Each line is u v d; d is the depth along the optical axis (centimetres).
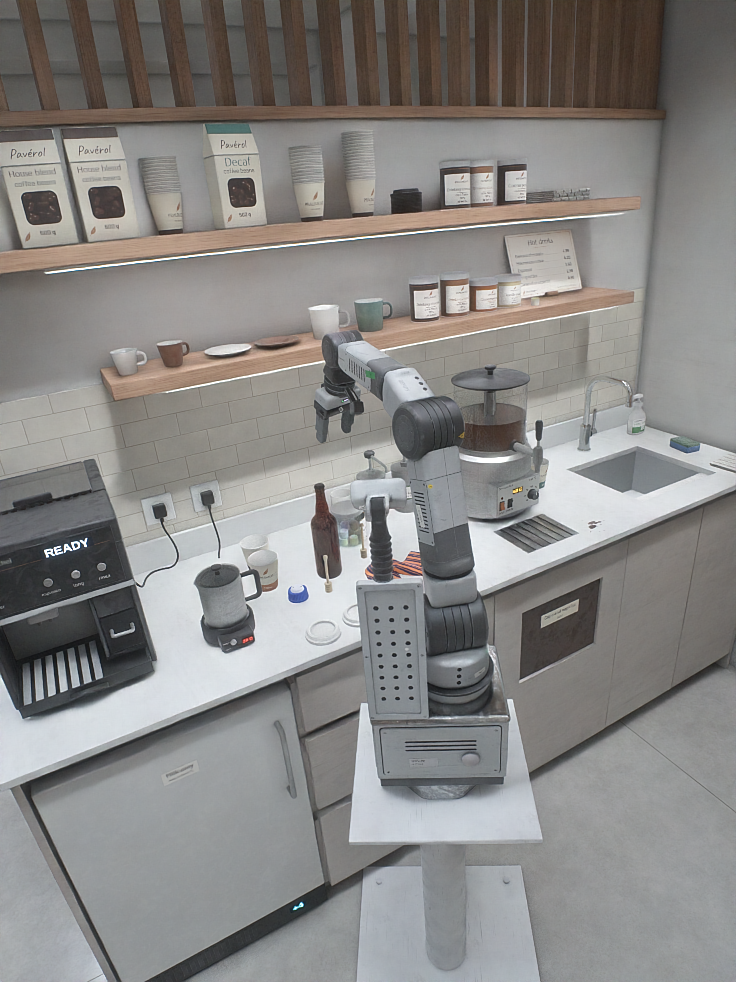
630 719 231.8
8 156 121.3
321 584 166.3
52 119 132.2
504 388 172.3
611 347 242.5
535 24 186.3
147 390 142.3
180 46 141.9
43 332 146.8
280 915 169.4
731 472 210.5
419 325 176.0
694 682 246.3
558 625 184.0
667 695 241.2
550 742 204.0
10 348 144.6
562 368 233.4
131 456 166.8
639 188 222.0
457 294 181.3
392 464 200.9
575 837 190.3
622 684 214.0
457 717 111.8
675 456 226.6
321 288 177.0
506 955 159.9
